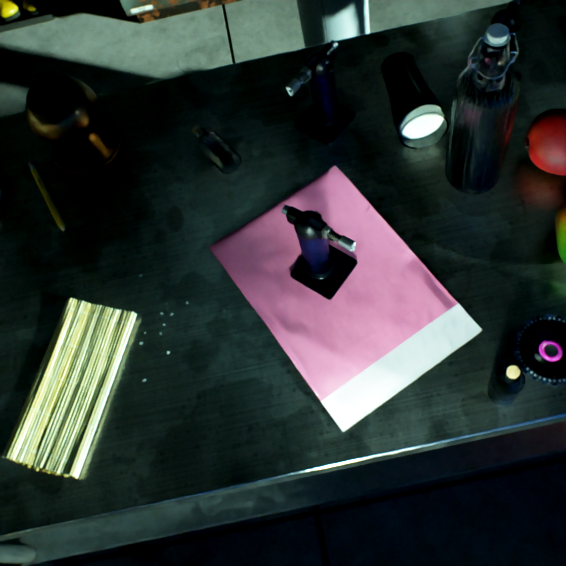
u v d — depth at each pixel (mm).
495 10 1179
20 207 1114
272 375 945
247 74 1179
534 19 1161
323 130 1105
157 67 2376
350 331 952
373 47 1173
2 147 1172
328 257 951
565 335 914
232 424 923
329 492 1491
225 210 1067
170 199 1087
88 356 979
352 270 989
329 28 1598
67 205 1105
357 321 957
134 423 938
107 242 1066
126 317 995
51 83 1044
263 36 2382
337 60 1170
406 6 2368
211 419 929
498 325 940
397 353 939
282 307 979
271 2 2448
